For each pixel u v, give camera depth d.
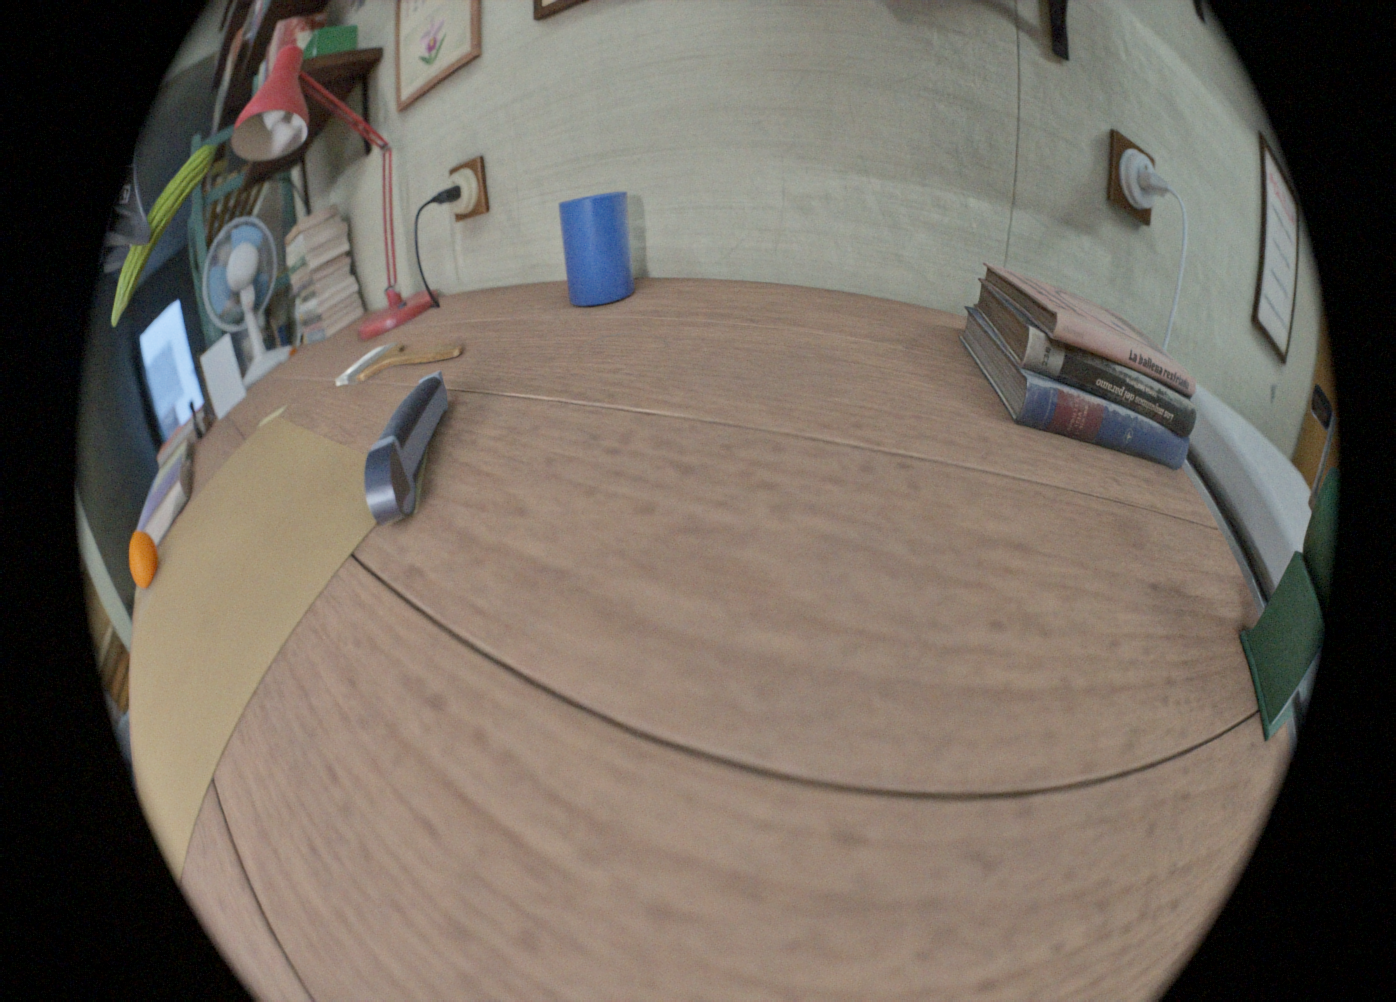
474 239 0.555
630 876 0.074
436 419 0.232
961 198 0.341
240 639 0.094
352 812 0.067
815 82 0.332
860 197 0.385
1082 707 0.085
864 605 0.135
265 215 0.701
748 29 0.317
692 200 0.446
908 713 0.103
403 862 0.062
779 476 0.191
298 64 0.161
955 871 0.064
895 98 0.312
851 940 0.058
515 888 0.067
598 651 0.125
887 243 0.401
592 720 0.107
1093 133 0.216
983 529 0.156
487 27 0.354
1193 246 0.181
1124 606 0.107
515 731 0.102
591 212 0.364
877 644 0.122
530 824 0.082
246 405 0.407
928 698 0.105
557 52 0.371
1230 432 0.126
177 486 0.158
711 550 0.158
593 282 0.402
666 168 0.432
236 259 0.369
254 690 0.080
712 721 0.108
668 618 0.135
